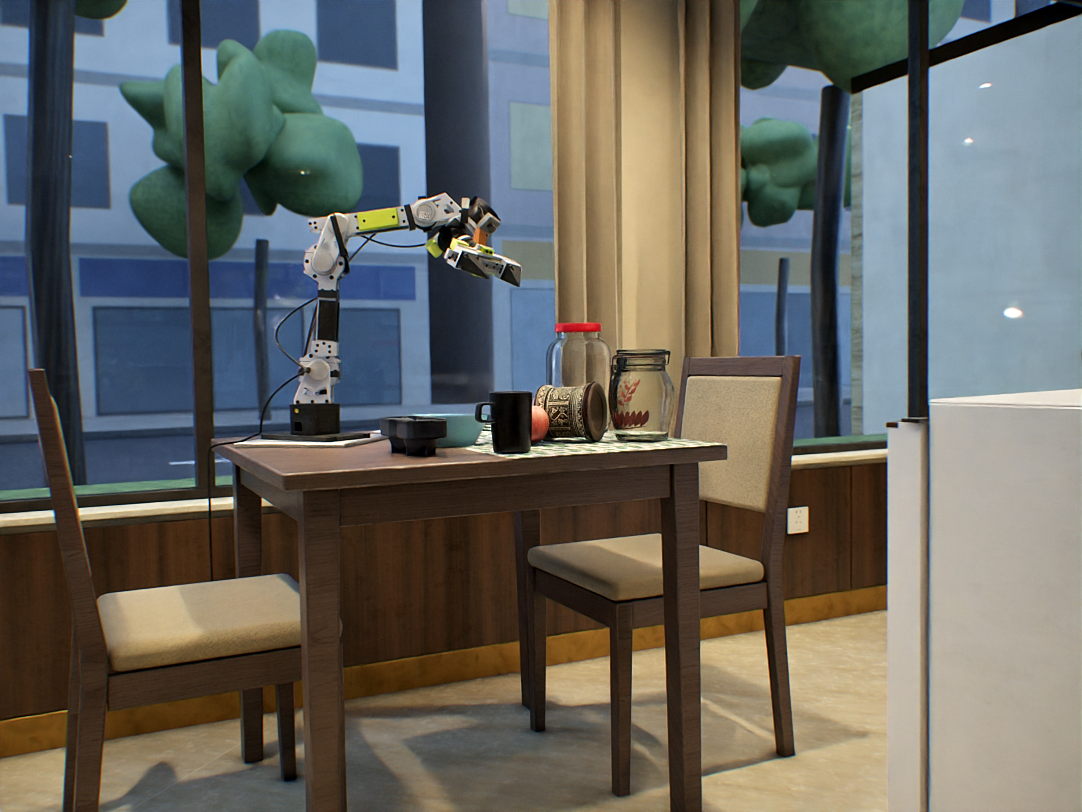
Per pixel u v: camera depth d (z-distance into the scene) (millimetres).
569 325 2184
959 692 1452
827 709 2537
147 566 2440
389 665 2719
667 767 2195
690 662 1914
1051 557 1337
